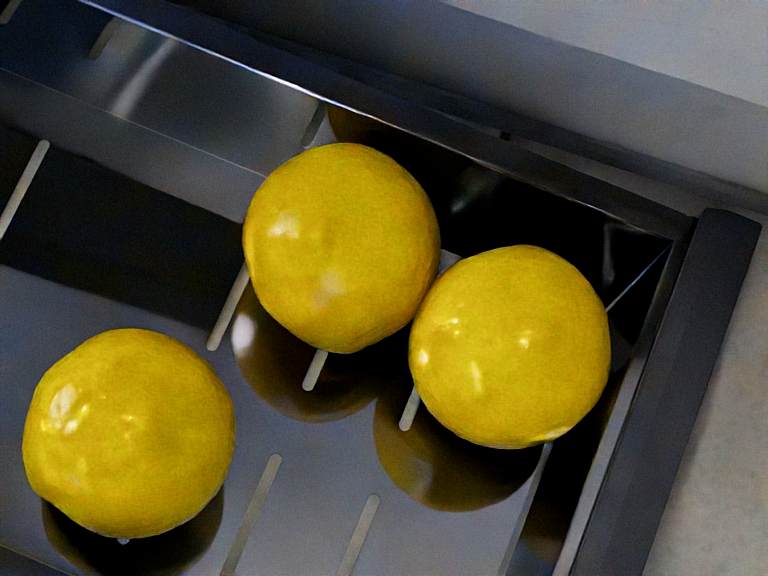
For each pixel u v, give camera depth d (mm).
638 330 493
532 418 481
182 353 472
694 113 529
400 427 539
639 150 562
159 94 540
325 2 535
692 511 539
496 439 489
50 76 557
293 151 539
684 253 499
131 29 511
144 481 460
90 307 542
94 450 456
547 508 508
